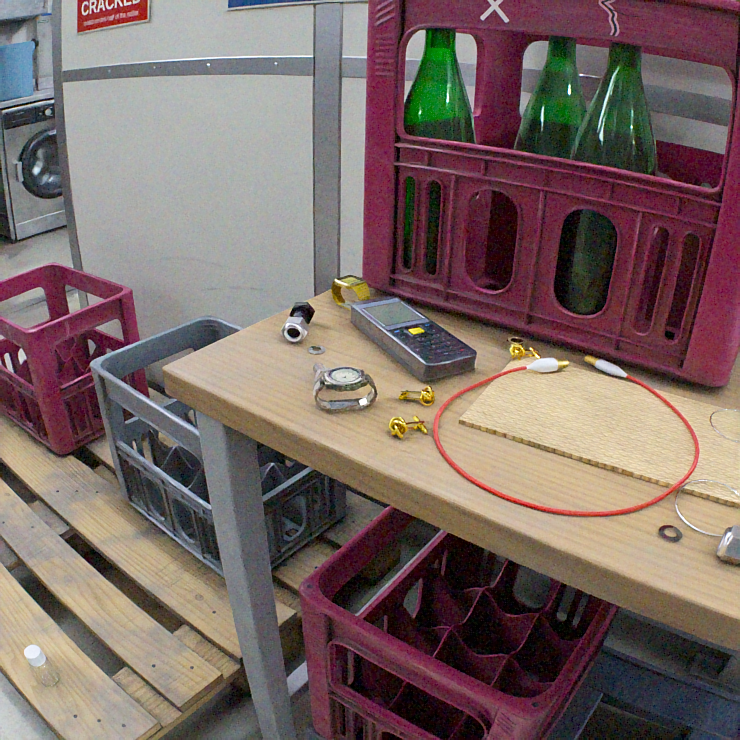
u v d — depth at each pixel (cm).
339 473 47.2
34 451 146.6
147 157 141.9
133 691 92.7
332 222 117.1
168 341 129.2
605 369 56.5
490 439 47.8
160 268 155.6
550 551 38.2
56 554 116.7
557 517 40.0
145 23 124.9
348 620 64.4
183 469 129.3
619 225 53.1
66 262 310.4
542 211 56.6
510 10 50.0
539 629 90.2
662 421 49.3
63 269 164.3
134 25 127.2
